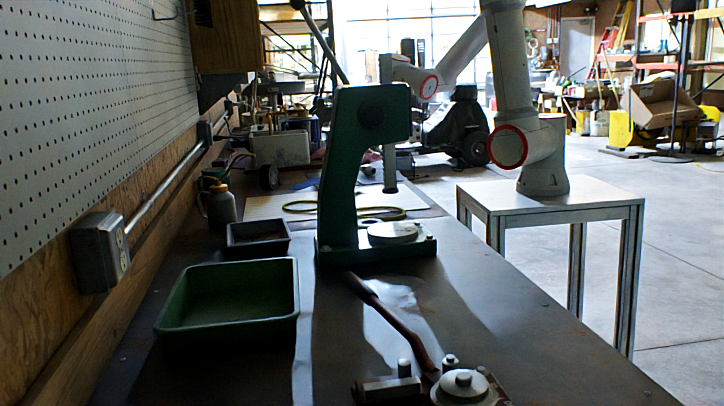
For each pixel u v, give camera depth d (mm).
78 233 791
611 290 3155
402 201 1696
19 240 580
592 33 14492
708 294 3039
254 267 1086
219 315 986
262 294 1066
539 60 14339
